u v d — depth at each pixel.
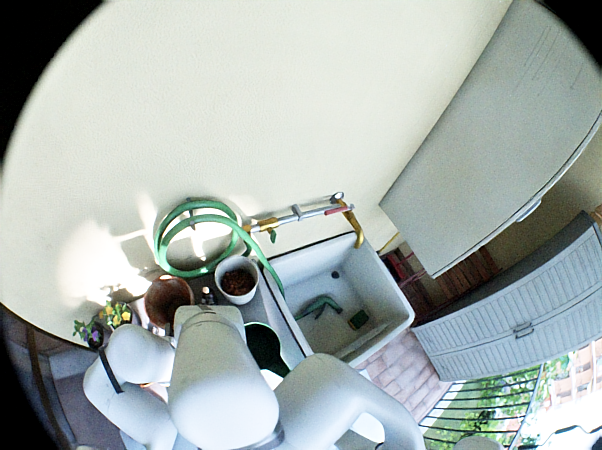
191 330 0.149
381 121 0.431
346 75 0.283
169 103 0.182
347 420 0.123
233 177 0.375
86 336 0.248
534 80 0.187
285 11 0.139
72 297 0.264
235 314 0.254
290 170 0.445
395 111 0.416
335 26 0.184
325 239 0.901
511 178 0.386
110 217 0.246
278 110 0.296
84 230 0.211
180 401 0.072
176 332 0.184
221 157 0.319
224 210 0.397
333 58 0.242
